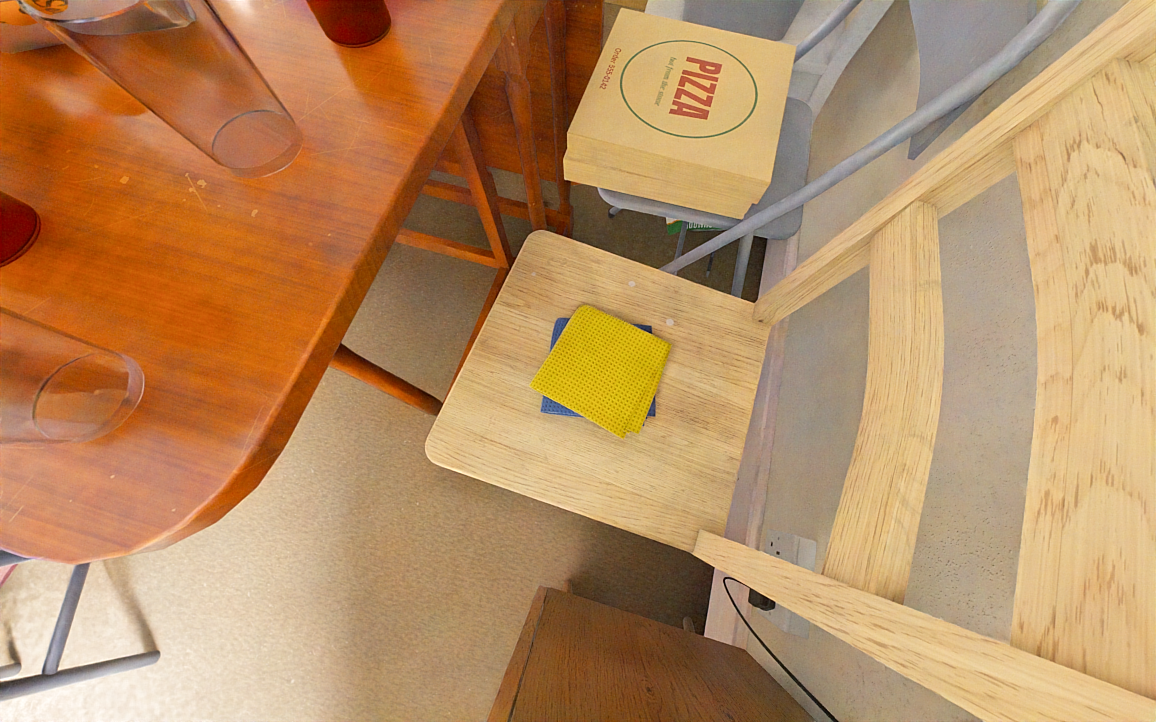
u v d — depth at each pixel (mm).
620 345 497
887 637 199
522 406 502
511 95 511
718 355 530
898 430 256
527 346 529
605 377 483
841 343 640
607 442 489
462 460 478
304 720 756
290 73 290
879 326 313
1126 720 119
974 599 334
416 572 842
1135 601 131
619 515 461
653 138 540
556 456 482
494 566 849
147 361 217
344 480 901
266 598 821
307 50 298
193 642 793
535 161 625
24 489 195
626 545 868
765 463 768
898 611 198
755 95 571
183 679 773
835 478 560
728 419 501
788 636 566
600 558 858
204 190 255
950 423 403
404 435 937
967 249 443
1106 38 205
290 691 770
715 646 606
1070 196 205
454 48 302
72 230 243
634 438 491
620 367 488
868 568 228
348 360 434
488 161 1005
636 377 483
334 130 273
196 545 851
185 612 810
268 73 290
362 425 942
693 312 550
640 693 387
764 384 866
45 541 188
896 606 200
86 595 816
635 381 482
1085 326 183
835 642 474
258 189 256
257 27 306
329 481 899
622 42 603
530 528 875
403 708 765
